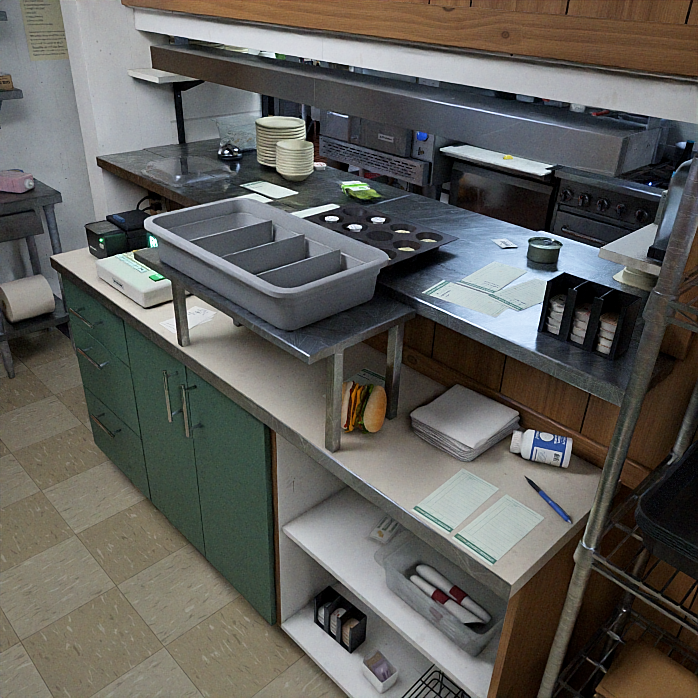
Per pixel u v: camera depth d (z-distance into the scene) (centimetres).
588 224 347.4
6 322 316.7
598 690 120.2
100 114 219.3
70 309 217.9
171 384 188.2
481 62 128.9
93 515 242.9
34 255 338.6
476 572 113.7
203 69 181.7
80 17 203.8
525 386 144.3
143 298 187.4
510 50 119.8
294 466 167.6
